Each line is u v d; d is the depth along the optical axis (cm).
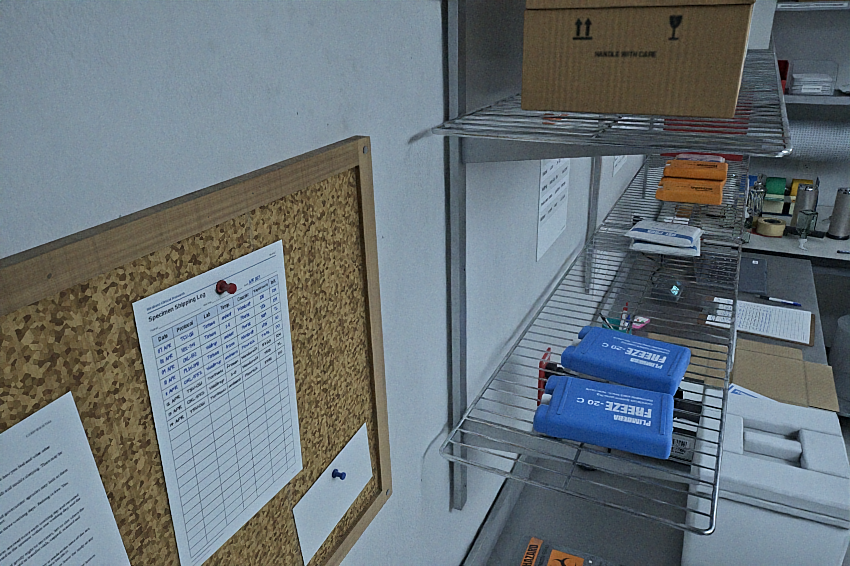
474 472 106.9
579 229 153.5
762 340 185.4
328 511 62.1
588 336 103.0
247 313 46.7
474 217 88.5
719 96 65.1
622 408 84.7
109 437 37.5
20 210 31.6
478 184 87.9
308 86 50.7
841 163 291.8
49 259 31.9
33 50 31.0
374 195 62.7
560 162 126.0
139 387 38.9
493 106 79.1
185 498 43.8
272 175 46.3
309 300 53.8
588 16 67.7
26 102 31.0
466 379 89.9
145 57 36.7
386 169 64.1
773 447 108.3
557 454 86.1
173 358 40.9
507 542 119.1
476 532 113.6
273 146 48.0
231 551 49.5
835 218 256.8
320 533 61.3
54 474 34.4
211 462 45.7
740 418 115.2
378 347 65.5
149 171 38.2
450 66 71.4
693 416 139.8
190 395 42.7
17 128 30.8
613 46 67.8
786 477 100.8
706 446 108.7
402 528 82.3
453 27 69.6
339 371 60.1
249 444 49.3
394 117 63.9
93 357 35.6
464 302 84.4
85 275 33.8
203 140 41.6
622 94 69.2
